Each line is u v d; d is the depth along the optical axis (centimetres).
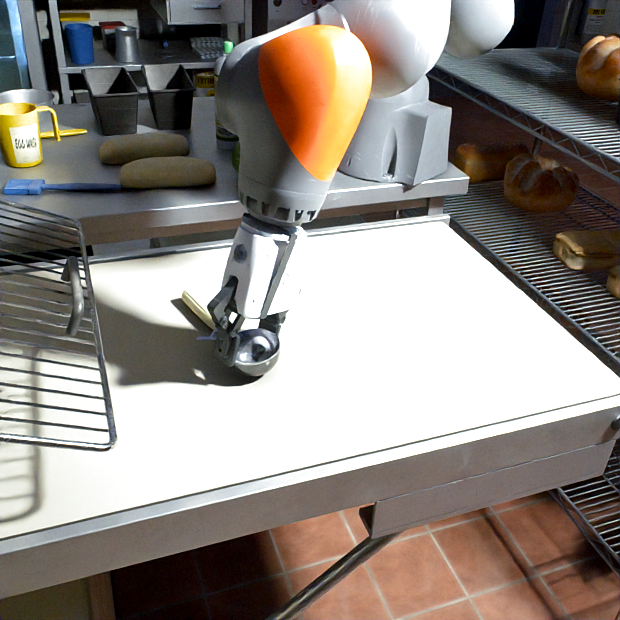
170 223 130.8
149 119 171.4
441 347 92.0
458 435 77.2
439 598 161.9
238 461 72.8
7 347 87.4
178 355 87.7
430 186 147.1
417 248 115.7
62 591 79.0
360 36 78.5
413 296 102.6
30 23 319.3
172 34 423.2
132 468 71.3
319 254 112.2
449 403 82.4
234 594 160.2
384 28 77.7
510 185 182.4
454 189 149.7
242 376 84.8
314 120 68.4
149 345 89.2
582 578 168.5
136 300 98.1
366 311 98.5
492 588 164.9
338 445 75.5
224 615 155.6
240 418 78.4
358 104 70.9
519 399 83.7
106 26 380.9
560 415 80.9
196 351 88.6
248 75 69.6
